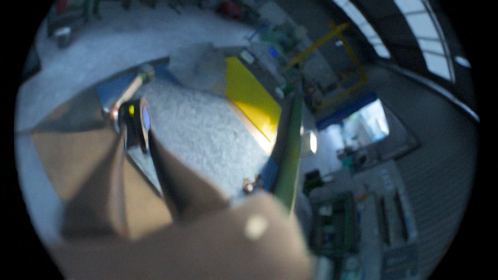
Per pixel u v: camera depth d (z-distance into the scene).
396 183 1.335
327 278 0.883
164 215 0.195
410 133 1.517
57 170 0.069
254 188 0.366
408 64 1.922
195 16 2.403
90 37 0.598
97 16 0.618
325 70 6.406
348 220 1.350
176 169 0.065
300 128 0.616
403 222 0.790
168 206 0.055
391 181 1.452
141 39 1.162
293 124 0.707
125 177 0.175
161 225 0.181
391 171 1.565
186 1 2.406
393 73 2.895
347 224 1.314
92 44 0.630
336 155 5.726
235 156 0.380
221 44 2.511
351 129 12.717
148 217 0.173
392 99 2.494
